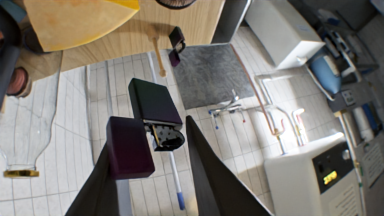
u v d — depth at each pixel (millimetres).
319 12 1045
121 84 1006
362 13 944
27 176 131
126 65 1059
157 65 1055
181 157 846
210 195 51
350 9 940
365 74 914
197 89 984
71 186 546
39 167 396
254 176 798
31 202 318
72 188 548
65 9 101
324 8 1012
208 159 58
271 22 915
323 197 419
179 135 88
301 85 1012
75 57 277
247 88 988
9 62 111
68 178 542
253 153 844
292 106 947
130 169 58
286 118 916
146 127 80
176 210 749
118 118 72
